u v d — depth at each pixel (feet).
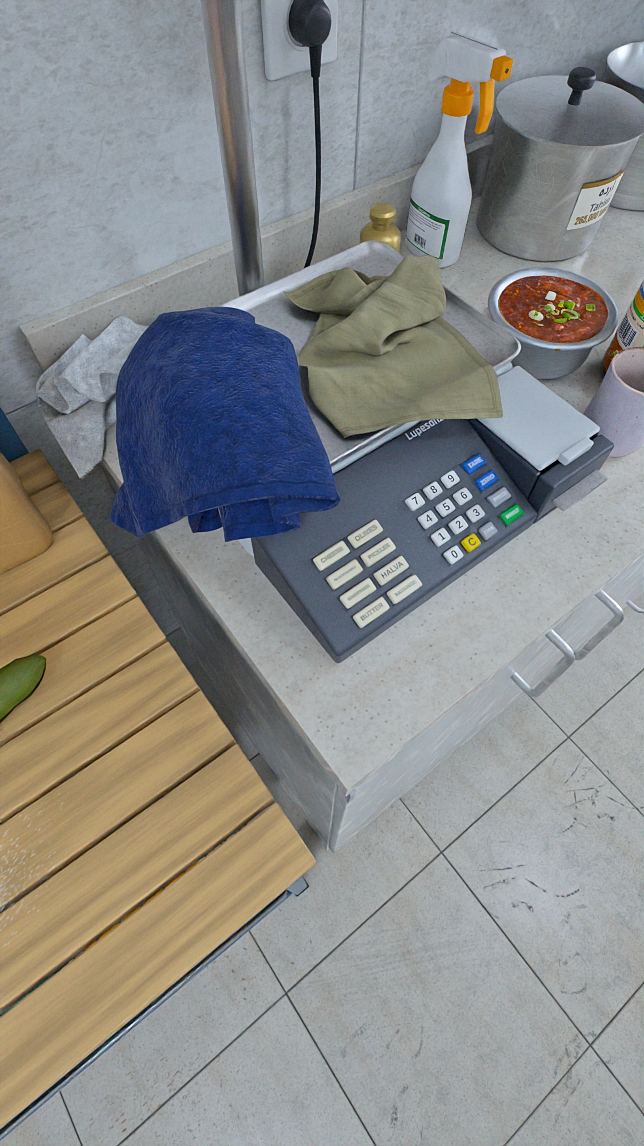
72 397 1.943
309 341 1.736
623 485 1.934
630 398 1.763
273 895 1.445
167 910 1.427
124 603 1.871
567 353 2.040
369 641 1.597
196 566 1.764
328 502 1.483
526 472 1.710
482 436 1.785
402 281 1.863
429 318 1.829
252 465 1.462
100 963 1.371
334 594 1.559
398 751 1.543
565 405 1.784
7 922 1.411
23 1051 1.289
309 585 1.551
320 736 1.511
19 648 1.767
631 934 3.813
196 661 4.720
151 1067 3.456
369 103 2.189
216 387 1.532
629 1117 3.363
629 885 3.955
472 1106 3.380
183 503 1.561
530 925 3.834
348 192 2.400
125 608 1.837
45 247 1.855
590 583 1.746
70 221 1.847
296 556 1.564
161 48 1.673
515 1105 3.384
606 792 4.255
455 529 1.667
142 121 1.773
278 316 1.909
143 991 1.345
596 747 4.421
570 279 2.177
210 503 1.496
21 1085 1.261
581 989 3.663
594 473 1.790
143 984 1.352
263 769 4.317
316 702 1.557
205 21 1.353
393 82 2.189
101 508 2.831
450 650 1.635
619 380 1.760
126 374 1.653
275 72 1.868
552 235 2.441
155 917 1.419
